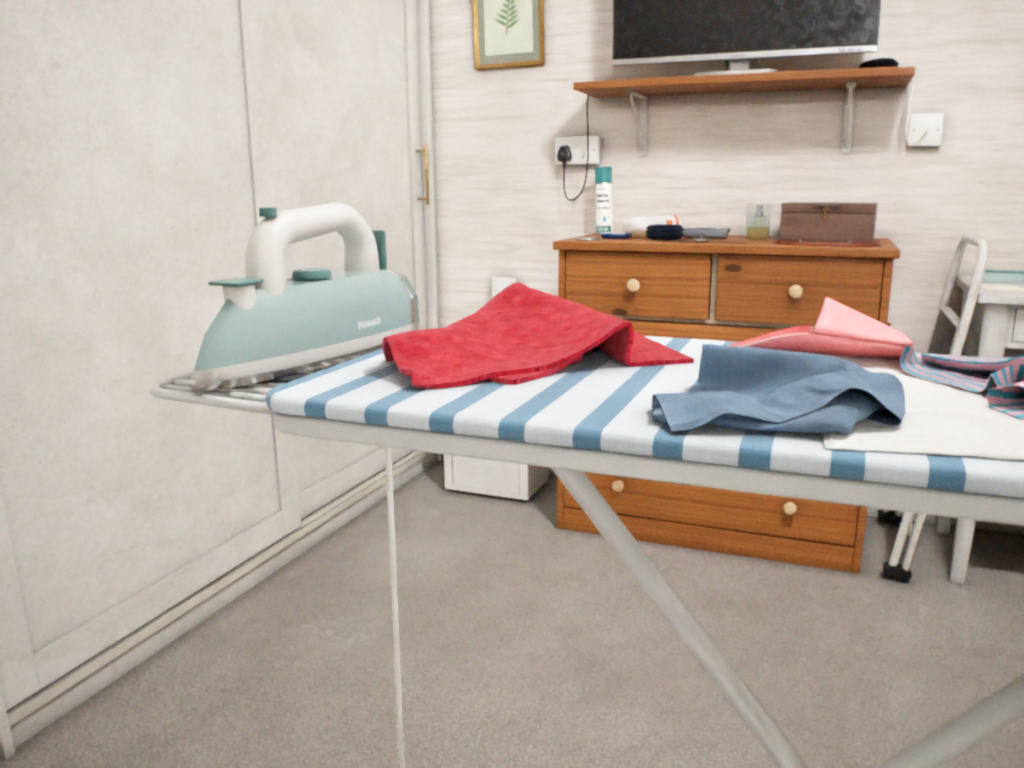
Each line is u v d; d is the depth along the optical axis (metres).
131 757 1.431
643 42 2.257
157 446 1.726
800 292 1.962
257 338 0.671
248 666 1.715
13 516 1.418
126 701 1.592
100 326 1.562
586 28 2.466
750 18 2.139
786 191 2.362
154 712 1.559
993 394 0.526
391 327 0.809
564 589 2.043
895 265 2.297
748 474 0.460
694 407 0.493
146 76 1.609
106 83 1.521
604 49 2.461
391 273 0.839
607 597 2.000
